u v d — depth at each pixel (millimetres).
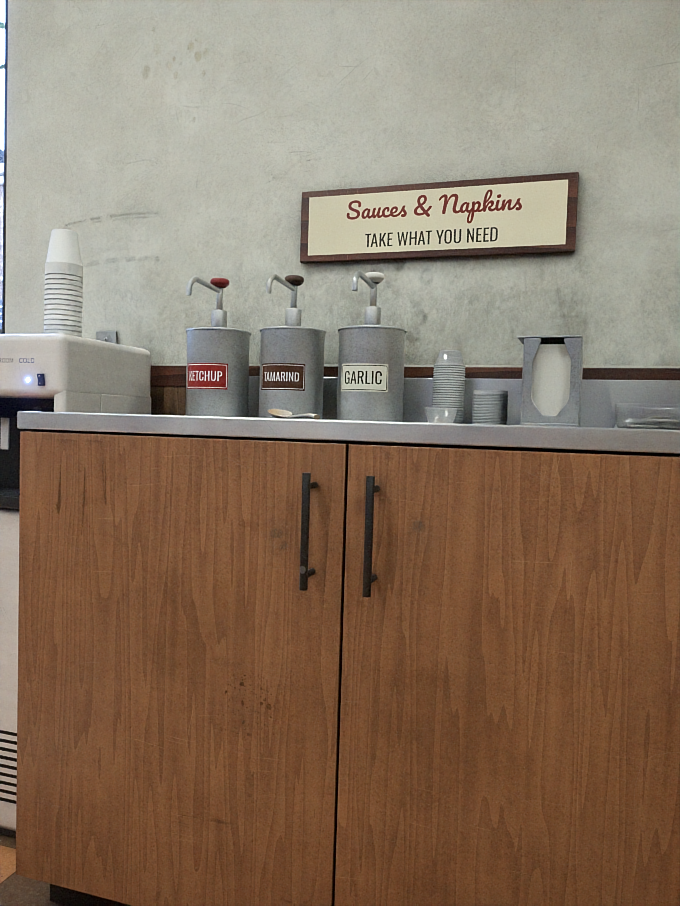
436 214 1567
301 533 1035
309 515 1037
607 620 954
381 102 1611
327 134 1652
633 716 948
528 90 1515
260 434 1095
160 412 1809
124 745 1189
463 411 1486
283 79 1679
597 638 958
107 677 1194
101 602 1193
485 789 1010
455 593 1014
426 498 1022
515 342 1541
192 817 1154
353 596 1060
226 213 1735
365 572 1007
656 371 1457
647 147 1450
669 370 1449
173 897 1170
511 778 999
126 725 1186
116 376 1622
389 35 1601
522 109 1520
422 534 1025
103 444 1181
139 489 1163
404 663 1040
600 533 953
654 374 1458
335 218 1637
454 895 1029
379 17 1606
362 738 1063
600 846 966
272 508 1094
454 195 1554
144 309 1812
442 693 1024
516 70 1521
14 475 1642
